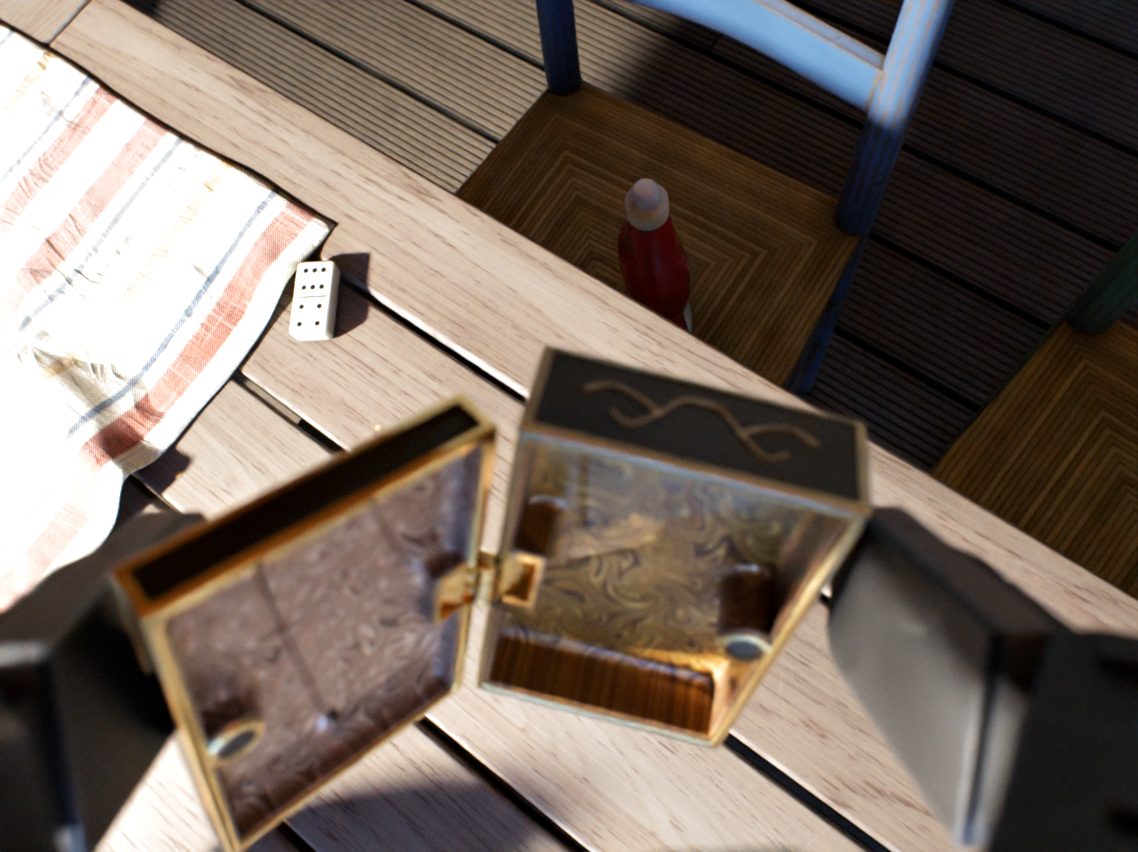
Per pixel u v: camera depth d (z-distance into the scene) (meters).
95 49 0.600
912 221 1.278
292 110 0.557
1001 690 0.076
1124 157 1.258
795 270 0.799
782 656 0.415
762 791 0.398
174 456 0.496
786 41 0.692
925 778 0.087
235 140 0.557
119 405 0.505
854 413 1.204
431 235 0.513
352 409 0.488
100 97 0.584
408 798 0.421
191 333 0.517
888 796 0.390
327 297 0.498
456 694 0.432
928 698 0.086
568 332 0.481
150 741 0.090
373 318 0.503
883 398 1.205
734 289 0.800
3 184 0.575
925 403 1.194
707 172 0.843
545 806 0.410
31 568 0.486
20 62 0.606
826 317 0.943
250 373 0.505
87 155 0.571
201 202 0.545
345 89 1.510
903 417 1.194
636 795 0.406
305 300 0.499
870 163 0.716
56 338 0.527
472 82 1.472
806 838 0.390
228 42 1.583
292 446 0.486
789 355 0.781
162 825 0.434
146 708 0.089
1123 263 0.665
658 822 0.401
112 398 0.507
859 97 0.684
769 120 1.364
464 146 1.435
